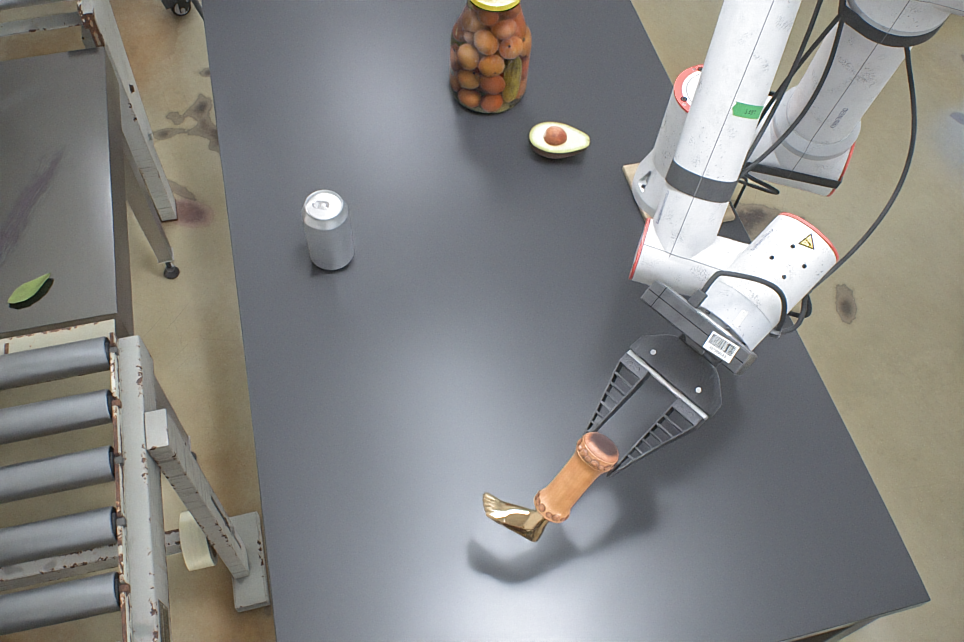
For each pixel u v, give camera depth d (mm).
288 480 1137
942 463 2055
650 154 1374
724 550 1111
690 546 1112
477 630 1047
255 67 1543
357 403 1200
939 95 2727
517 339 1266
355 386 1214
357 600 1060
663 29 2838
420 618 1051
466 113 1506
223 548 1649
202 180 2423
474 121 1496
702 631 1057
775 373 1253
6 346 1343
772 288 887
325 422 1183
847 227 2426
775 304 915
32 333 1375
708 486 1157
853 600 1084
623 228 1384
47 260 1430
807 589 1089
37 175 1524
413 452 1164
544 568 1089
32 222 1470
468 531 1110
